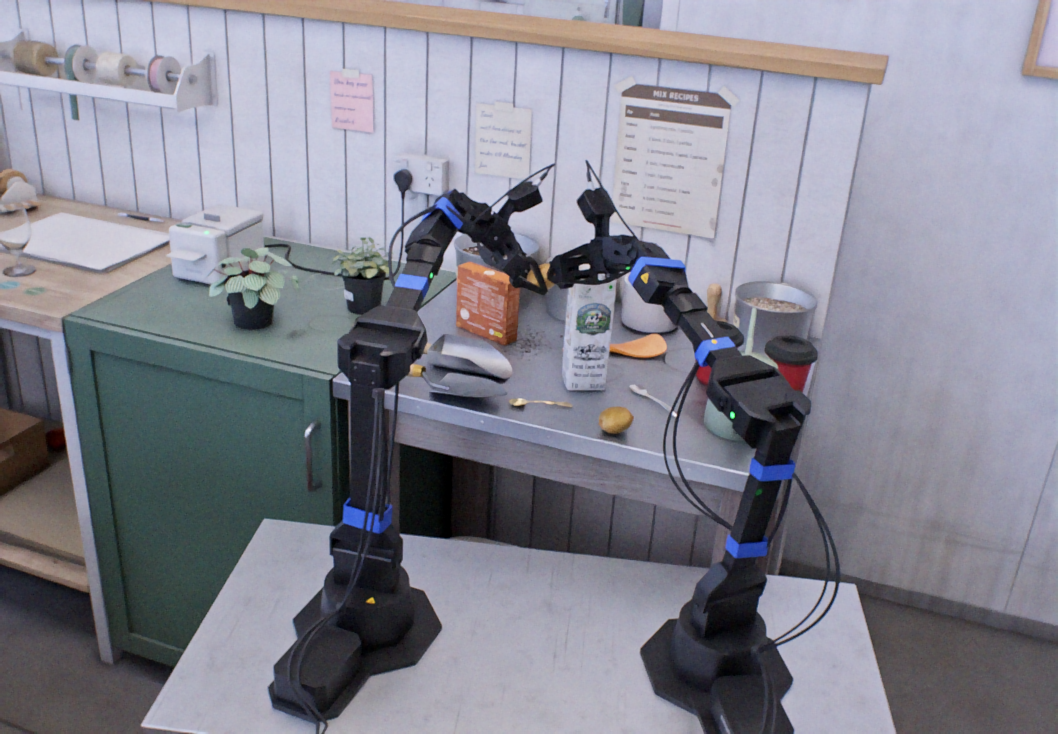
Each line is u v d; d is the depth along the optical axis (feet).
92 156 8.598
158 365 6.556
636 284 4.798
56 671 7.938
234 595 5.224
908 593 9.206
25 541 8.085
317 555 5.559
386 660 4.825
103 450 7.038
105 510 7.264
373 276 7.036
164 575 7.348
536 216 7.426
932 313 8.194
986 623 9.057
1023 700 8.236
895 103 7.692
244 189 8.201
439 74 7.262
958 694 8.262
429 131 7.457
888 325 8.352
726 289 7.147
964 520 8.767
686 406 6.059
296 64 7.616
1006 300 7.960
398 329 4.715
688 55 6.564
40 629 8.347
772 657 4.988
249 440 6.565
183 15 7.784
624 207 7.160
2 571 8.972
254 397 6.412
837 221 6.709
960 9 7.303
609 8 16.102
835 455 8.946
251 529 6.866
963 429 8.468
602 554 8.370
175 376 6.573
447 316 7.043
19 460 8.847
